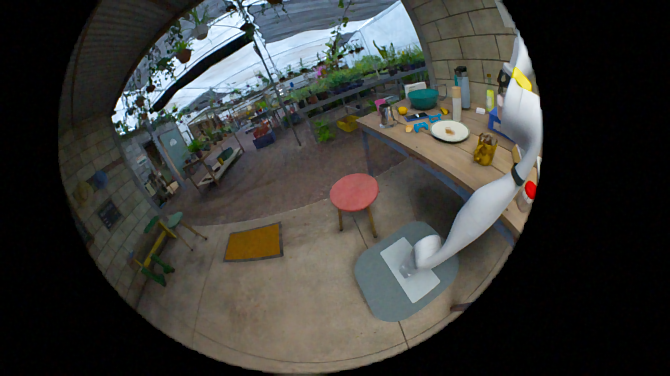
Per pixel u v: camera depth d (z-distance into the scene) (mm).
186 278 543
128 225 555
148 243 722
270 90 15115
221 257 886
